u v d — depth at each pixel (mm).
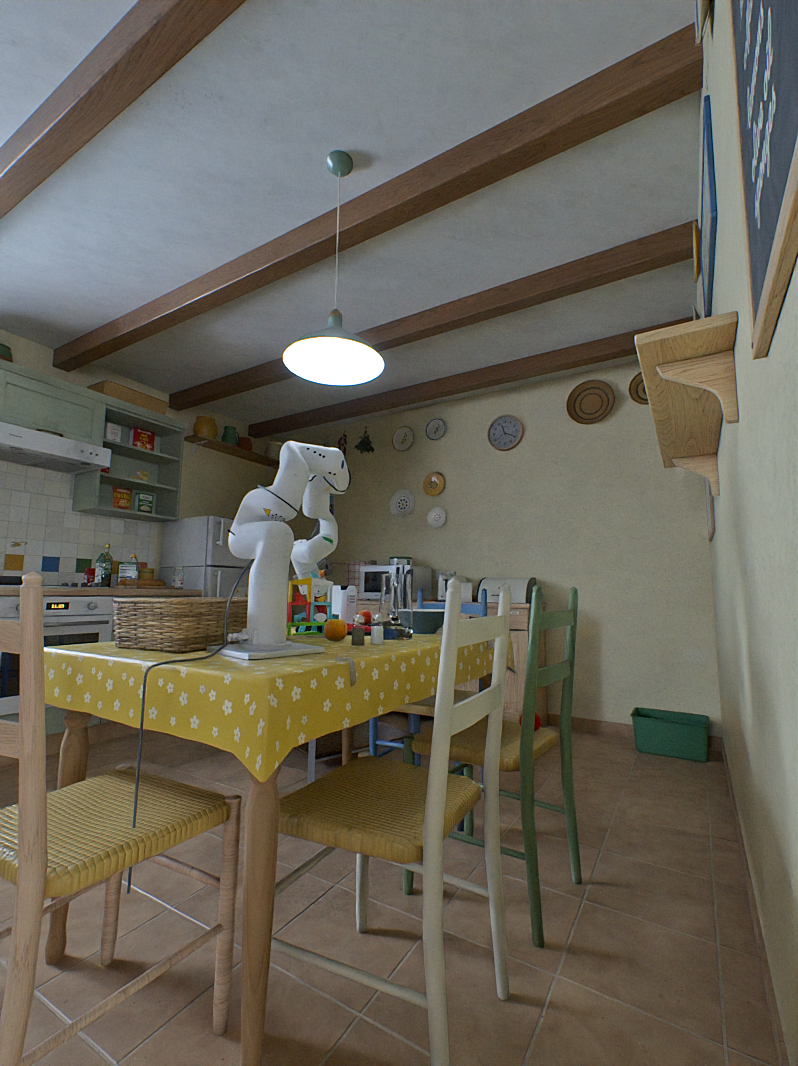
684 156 1782
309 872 1566
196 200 2002
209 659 1059
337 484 1428
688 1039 1000
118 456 3560
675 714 2948
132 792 1095
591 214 2052
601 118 1522
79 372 3388
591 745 2917
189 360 3382
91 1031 1004
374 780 1182
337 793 1098
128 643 1225
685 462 1745
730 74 820
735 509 1157
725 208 1000
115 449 3420
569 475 3468
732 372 980
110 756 2642
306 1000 1080
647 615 3117
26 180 1777
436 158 1784
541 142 1603
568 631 1611
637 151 1763
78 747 1236
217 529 3537
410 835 903
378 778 1195
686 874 1584
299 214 2067
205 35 1309
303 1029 1010
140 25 1314
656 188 1921
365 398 3962
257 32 1405
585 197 1965
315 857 1143
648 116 1636
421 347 3166
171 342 3141
